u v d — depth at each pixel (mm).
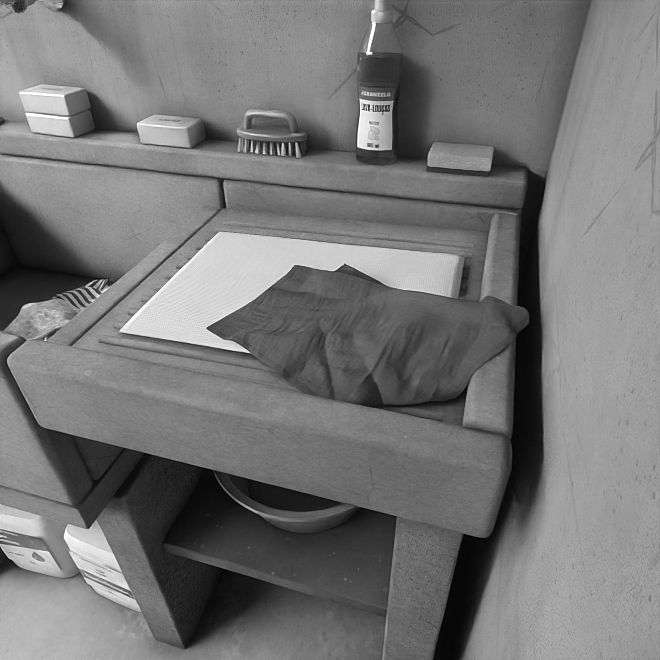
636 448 258
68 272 1230
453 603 1213
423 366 566
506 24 762
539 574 422
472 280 750
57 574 1263
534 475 514
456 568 1279
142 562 929
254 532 967
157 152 969
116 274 1187
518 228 801
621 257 342
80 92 998
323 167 892
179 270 793
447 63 813
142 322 687
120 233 1112
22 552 1228
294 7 829
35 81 1042
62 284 1209
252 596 1231
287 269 783
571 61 766
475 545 993
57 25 961
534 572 441
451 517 501
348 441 480
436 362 563
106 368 549
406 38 809
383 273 761
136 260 1144
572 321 459
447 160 831
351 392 546
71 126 994
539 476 488
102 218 1102
